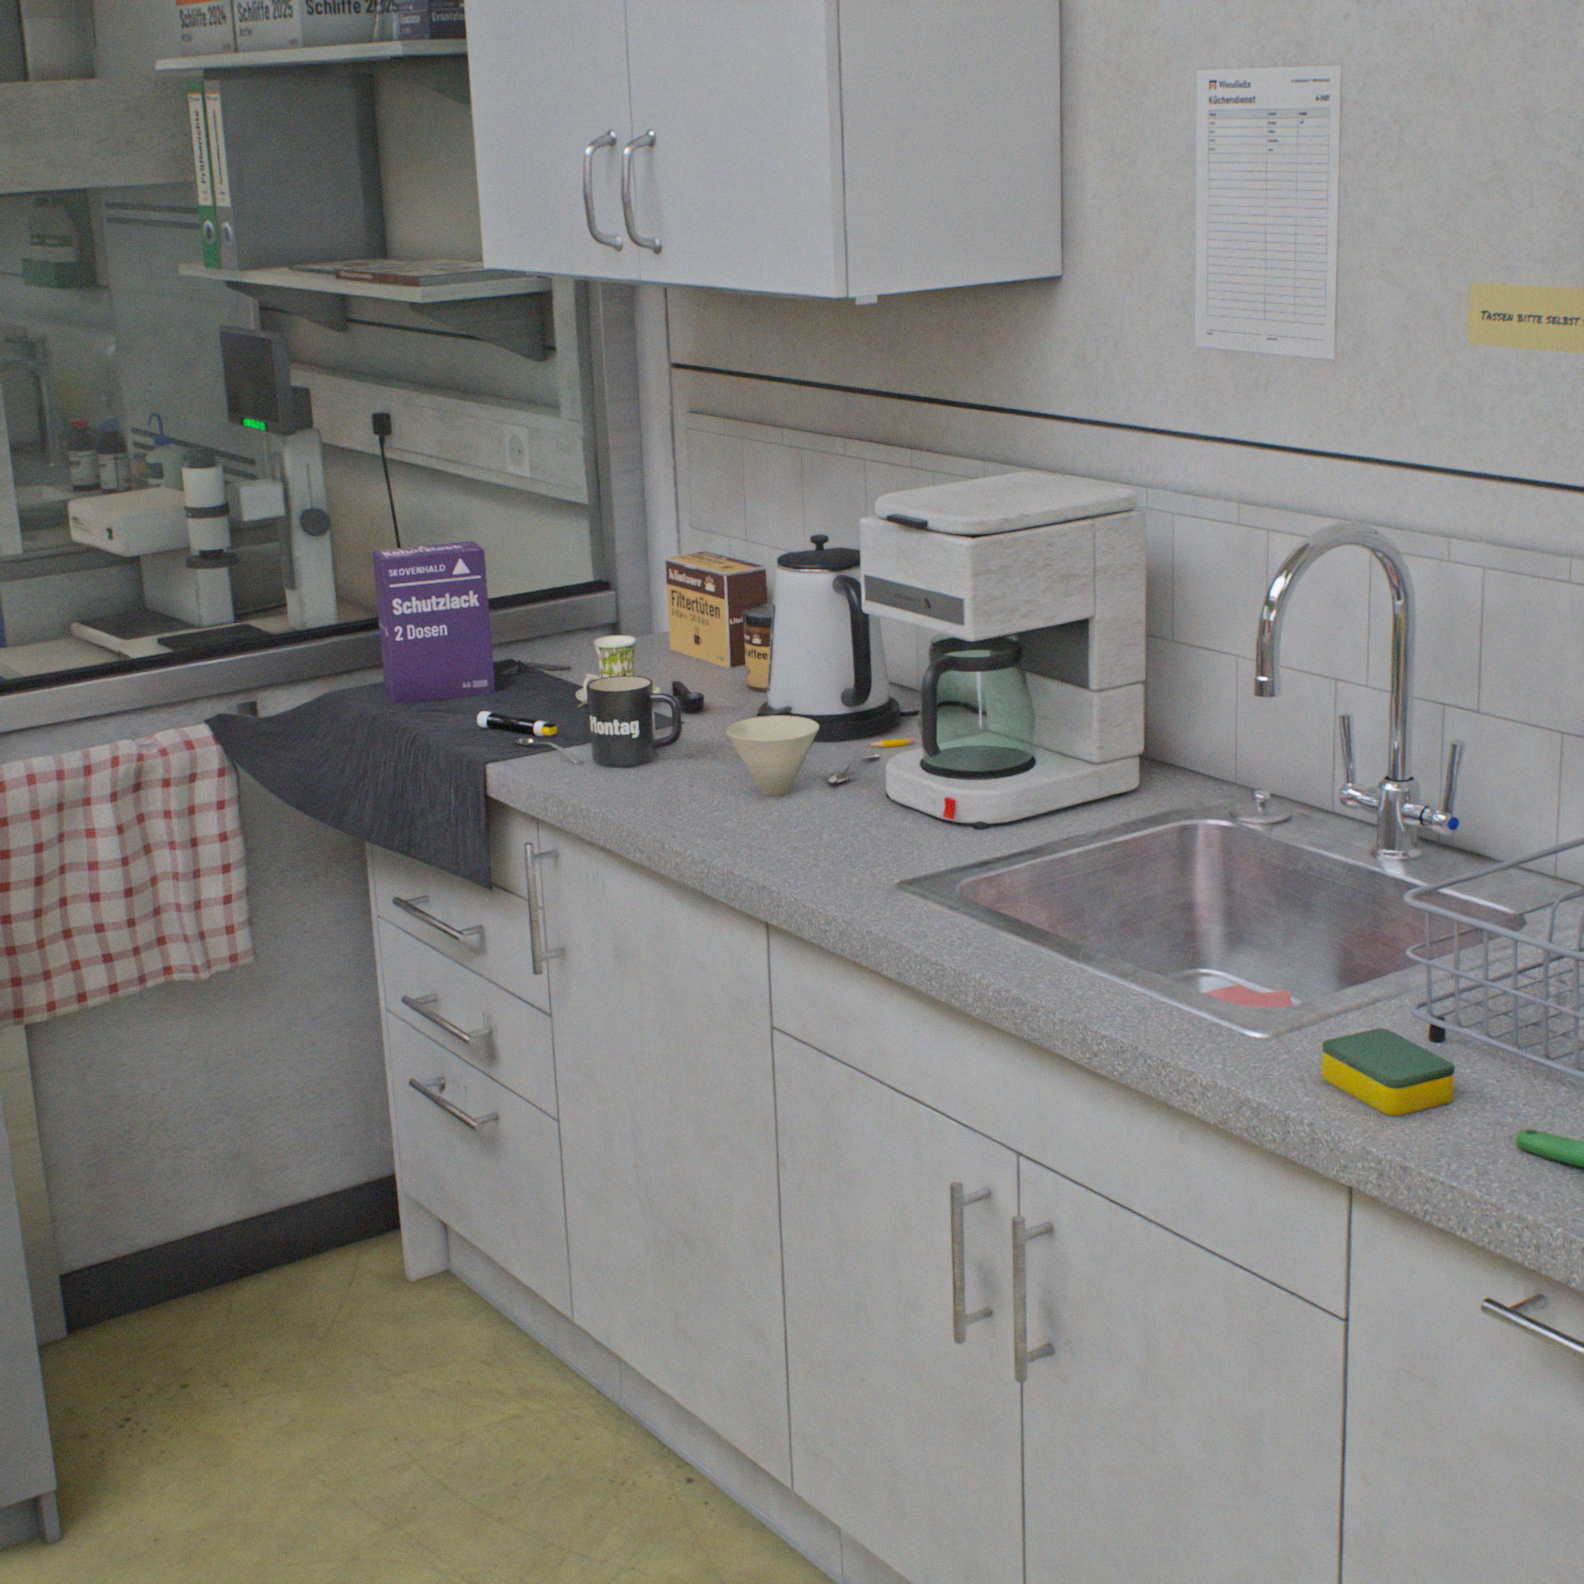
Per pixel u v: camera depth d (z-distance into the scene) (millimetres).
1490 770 2506
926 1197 2477
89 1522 3098
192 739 3384
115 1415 3347
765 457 3501
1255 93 2606
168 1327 3580
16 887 3274
